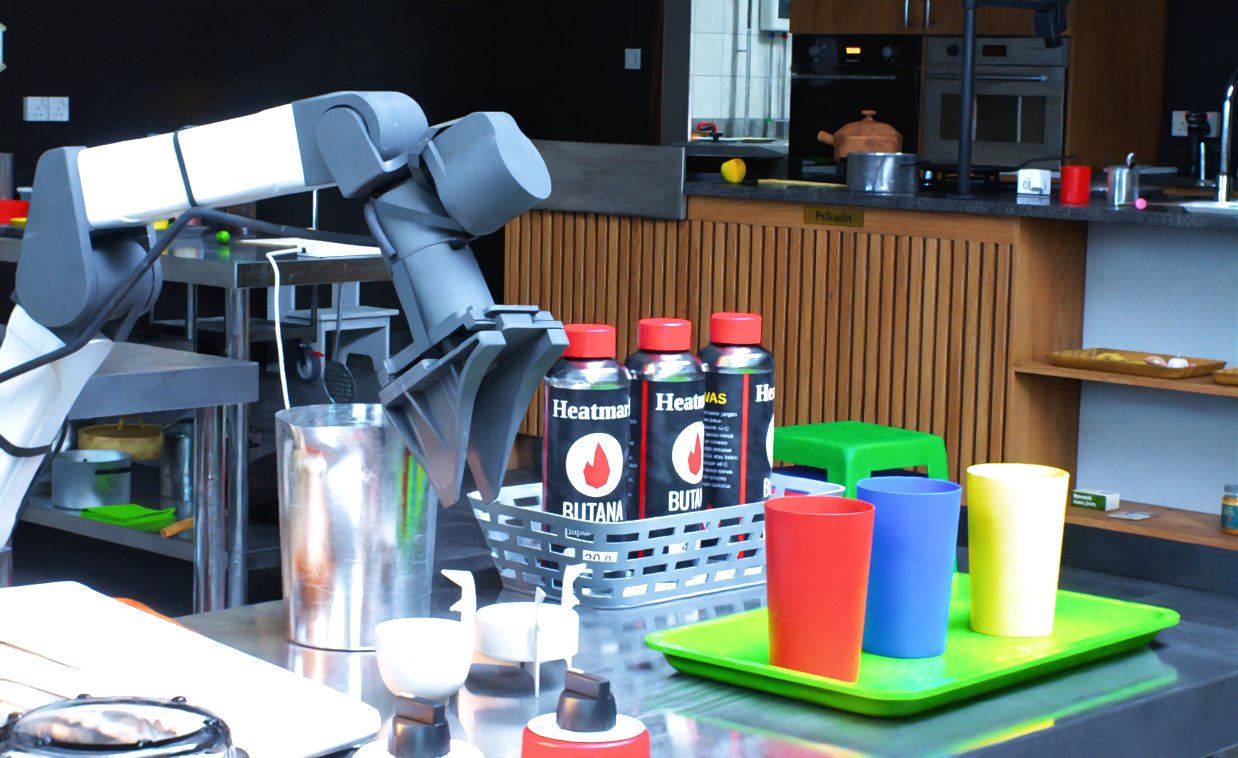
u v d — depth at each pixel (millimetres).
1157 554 6145
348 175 1668
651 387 1941
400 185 1681
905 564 1706
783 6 12147
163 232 5716
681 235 7083
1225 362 6204
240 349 5156
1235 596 6001
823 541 1612
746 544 1946
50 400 1816
